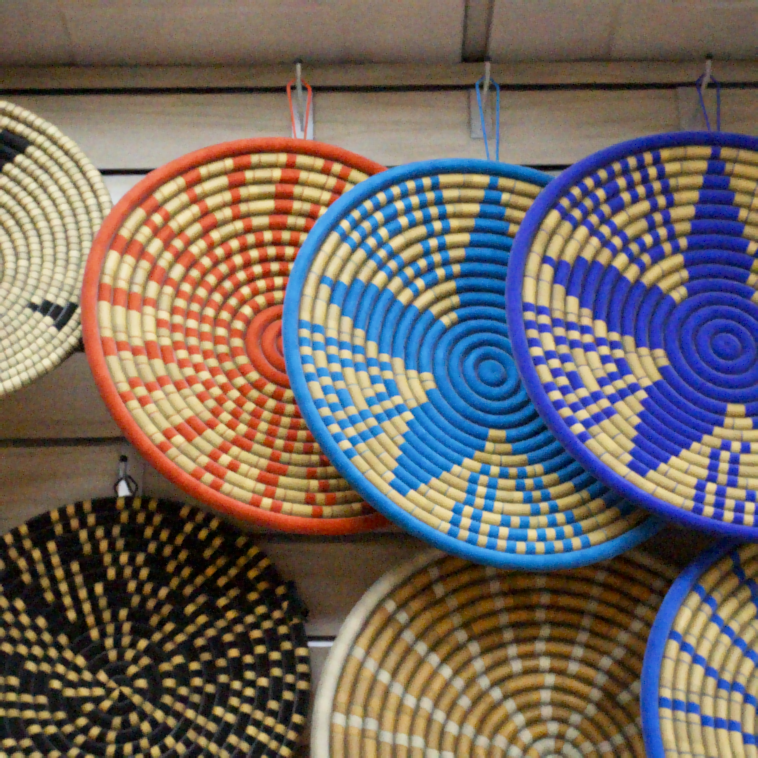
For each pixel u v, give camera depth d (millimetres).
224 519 1726
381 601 1611
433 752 1572
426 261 1724
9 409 1774
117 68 1944
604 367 1667
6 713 1615
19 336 1642
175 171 1717
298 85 1821
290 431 1663
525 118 1920
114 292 1644
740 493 1604
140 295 1657
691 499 1591
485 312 1735
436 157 1899
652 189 1759
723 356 1714
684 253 1757
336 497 1615
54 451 1755
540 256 1686
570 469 1657
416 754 1562
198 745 1599
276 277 1751
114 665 1648
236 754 1583
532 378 1611
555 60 1952
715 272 1757
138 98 1928
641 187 1758
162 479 1743
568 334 1666
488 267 1747
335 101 1928
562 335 1657
